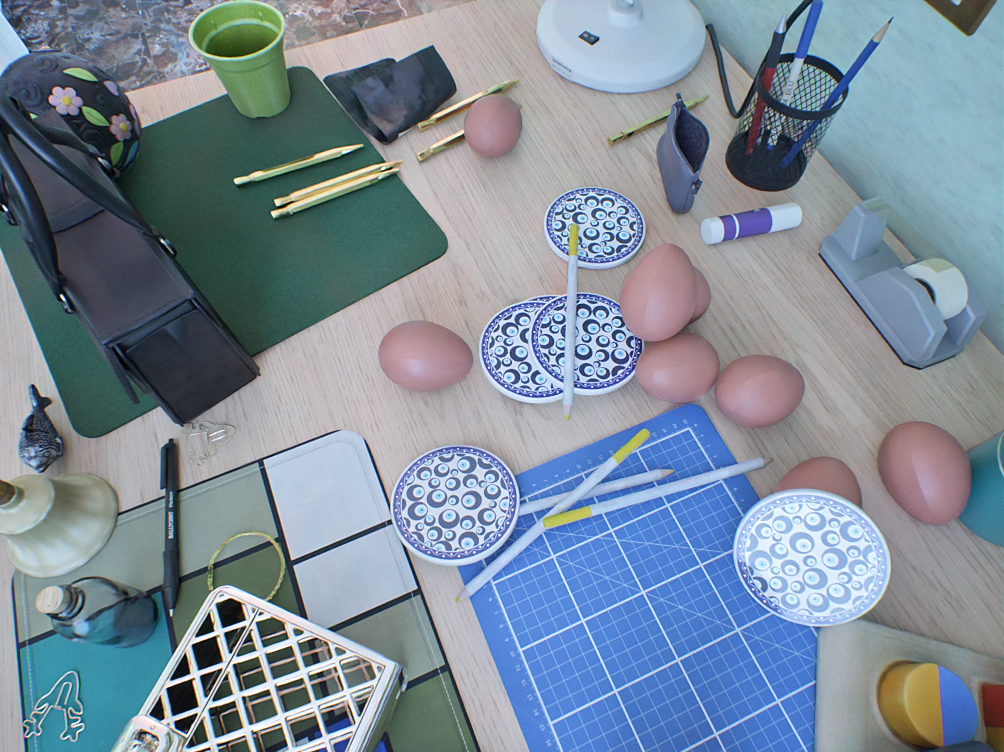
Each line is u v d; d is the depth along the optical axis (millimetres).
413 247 626
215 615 397
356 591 480
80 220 485
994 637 467
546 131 705
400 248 625
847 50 657
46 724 439
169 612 472
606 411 550
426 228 637
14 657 460
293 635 392
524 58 761
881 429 543
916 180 636
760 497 515
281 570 483
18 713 443
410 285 610
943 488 467
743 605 474
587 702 444
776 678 452
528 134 703
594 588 480
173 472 515
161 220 641
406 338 514
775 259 625
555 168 680
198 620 396
